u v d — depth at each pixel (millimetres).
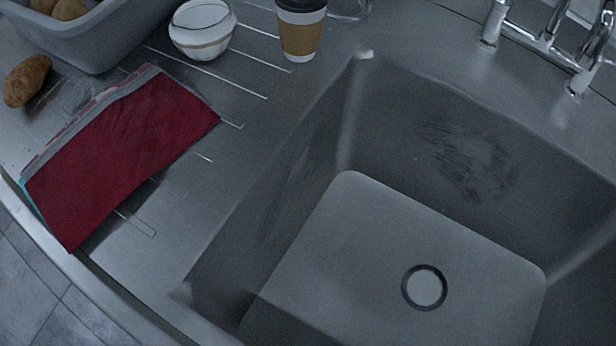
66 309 1158
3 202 387
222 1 497
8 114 475
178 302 359
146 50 542
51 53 548
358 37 565
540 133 489
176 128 456
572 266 598
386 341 624
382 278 684
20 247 1260
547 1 501
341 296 665
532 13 533
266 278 662
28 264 1229
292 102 492
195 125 462
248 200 438
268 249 609
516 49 585
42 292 1178
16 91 447
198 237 394
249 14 589
